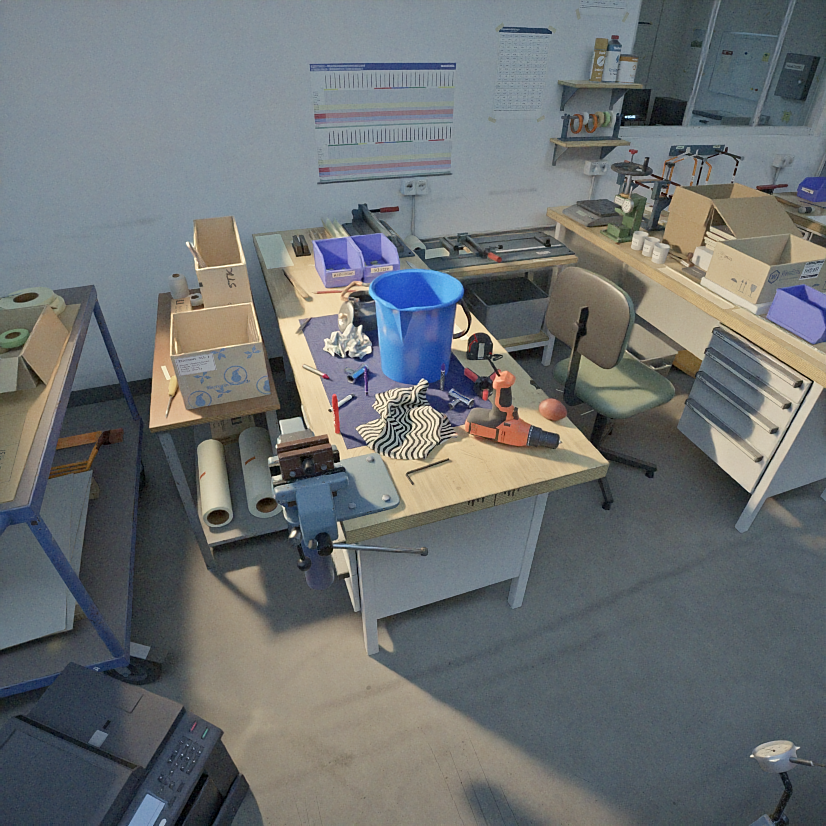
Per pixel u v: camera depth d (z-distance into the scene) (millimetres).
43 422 1345
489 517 1612
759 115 3362
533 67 2686
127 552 1799
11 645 1435
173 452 1735
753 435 2124
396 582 1646
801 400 1909
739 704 1718
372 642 1797
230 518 2086
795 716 1684
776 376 1975
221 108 2339
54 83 2076
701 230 2442
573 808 1482
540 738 1634
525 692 1749
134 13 2037
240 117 2386
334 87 2443
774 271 2003
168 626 1900
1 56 1965
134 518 1941
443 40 2478
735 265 2124
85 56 2062
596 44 2636
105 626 1425
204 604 1977
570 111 2889
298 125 2488
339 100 2483
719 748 1609
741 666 1823
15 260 2397
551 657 1847
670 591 2066
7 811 1028
